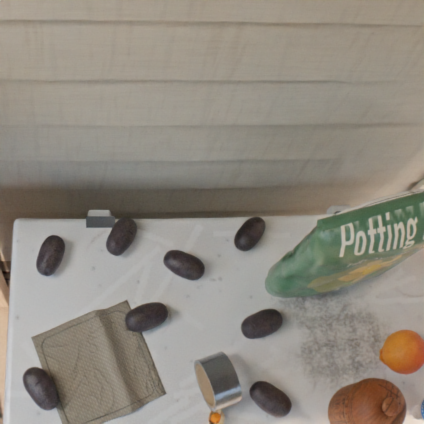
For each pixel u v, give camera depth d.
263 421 0.900
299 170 1.214
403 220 0.806
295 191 1.317
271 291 1.009
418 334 0.907
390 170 1.223
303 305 1.022
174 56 0.866
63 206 1.376
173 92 0.955
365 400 0.792
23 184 1.265
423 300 1.012
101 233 1.117
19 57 0.872
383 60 0.868
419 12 0.766
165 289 1.049
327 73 0.895
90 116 1.013
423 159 1.187
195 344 0.986
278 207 1.387
